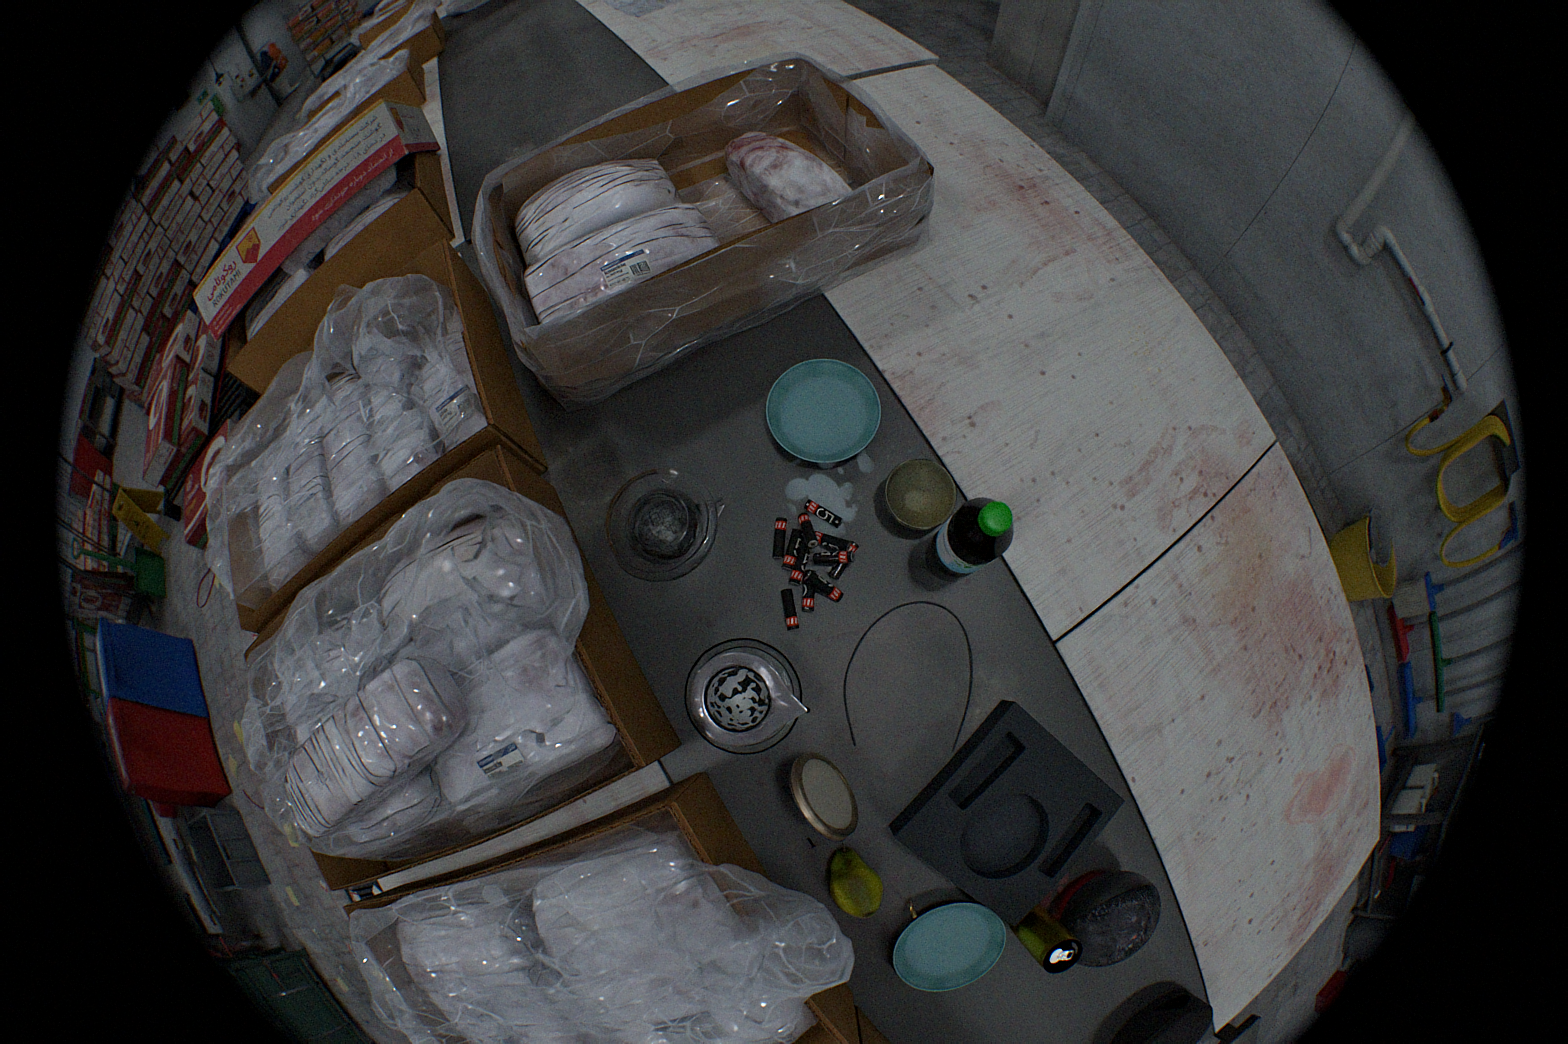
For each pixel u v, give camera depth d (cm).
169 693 113.8
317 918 116.7
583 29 112.4
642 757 48.8
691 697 59.5
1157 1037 36.7
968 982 51.0
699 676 60.1
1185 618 65.2
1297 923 44.7
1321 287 120.4
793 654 66.6
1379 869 77.9
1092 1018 47.8
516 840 60.4
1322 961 79.7
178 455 149.1
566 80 102.8
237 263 59.0
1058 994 50.5
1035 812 57.7
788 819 61.1
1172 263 182.4
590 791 47.6
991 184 86.3
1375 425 117.8
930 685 65.0
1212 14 83.1
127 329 126.1
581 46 108.5
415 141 76.0
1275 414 163.2
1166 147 156.1
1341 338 121.2
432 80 114.4
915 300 79.4
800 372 74.9
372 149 64.9
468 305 67.6
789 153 76.6
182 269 180.7
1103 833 58.0
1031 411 74.0
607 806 61.9
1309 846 50.7
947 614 67.2
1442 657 85.6
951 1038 49.7
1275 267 139.1
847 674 65.5
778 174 75.4
